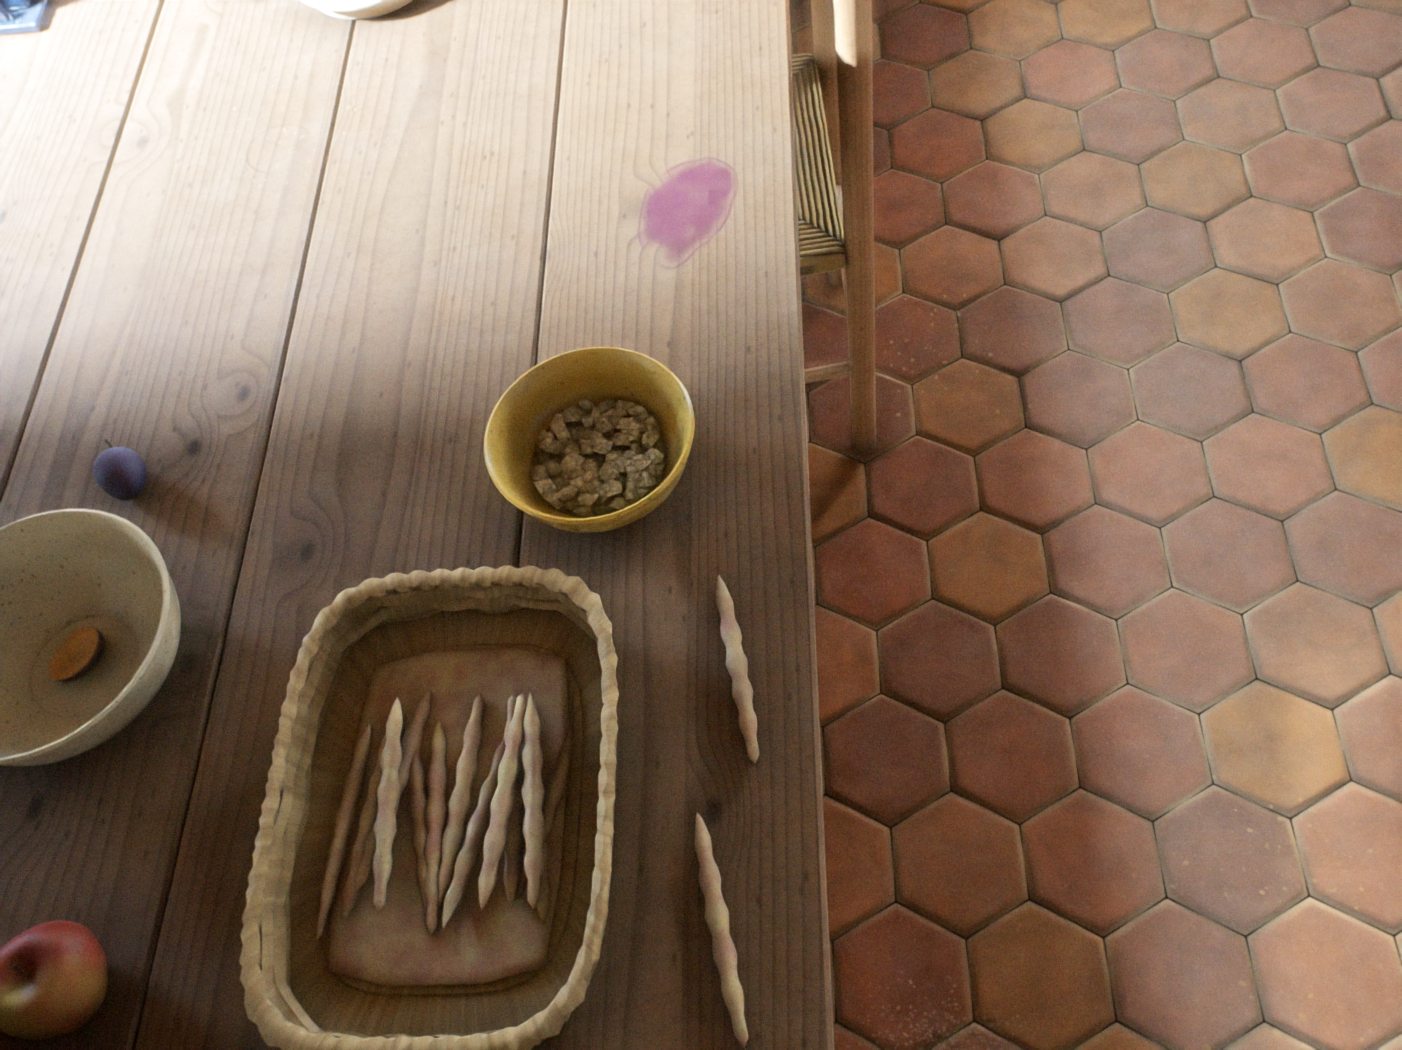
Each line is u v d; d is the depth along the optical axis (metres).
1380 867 1.457
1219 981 1.419
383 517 0.973
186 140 1.227
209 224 1.164
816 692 0.856
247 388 1.059
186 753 0.895
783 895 0.788
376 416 1.024
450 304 1.075
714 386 0.994
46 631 0.948
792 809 0.815
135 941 0.831
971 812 1.550
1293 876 1.464
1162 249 1.944
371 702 0.880
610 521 0.880
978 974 1.456
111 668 0.929
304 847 0.839
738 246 1.064
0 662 0.931
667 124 1.150
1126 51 2.166
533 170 1.143
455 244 1.109
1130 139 2.066
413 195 1.147
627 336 1.032
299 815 0.840
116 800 0.884
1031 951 1.461
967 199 2.050
